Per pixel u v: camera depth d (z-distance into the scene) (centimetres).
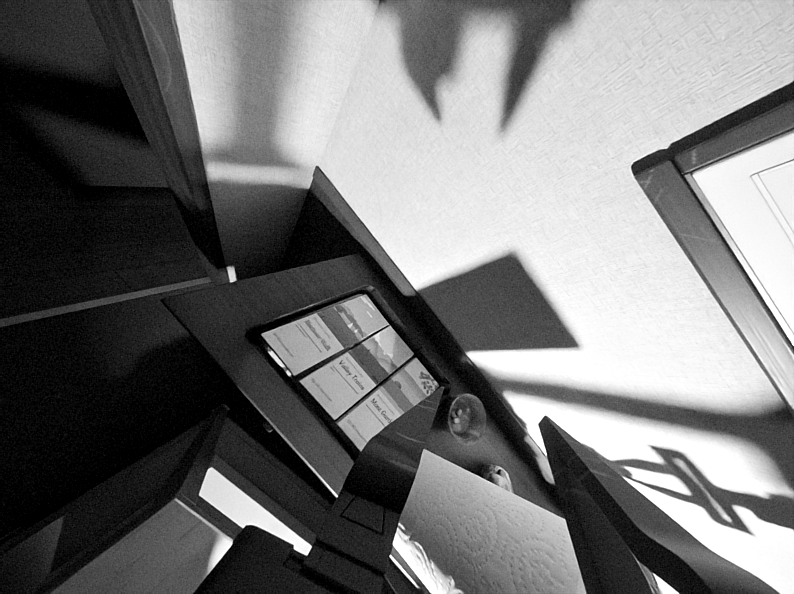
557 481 9.8
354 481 6.3
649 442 33.0
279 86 28.0
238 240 58.9
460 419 47.8
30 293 69.4
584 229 24.0
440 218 34.2
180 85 23.2
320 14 23.2
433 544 22.5
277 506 66.1
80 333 71.9
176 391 79.0
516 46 19.9
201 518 26.1
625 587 7.0
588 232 24.0
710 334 22.4
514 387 44.6
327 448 32.7
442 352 53.0
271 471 69.9
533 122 21.9
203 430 53.3
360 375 38.3
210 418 64.3
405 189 35.2
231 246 60.3
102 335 74.3
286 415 31.4
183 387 80.4
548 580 16.4
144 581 22.5
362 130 34.2
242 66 24.5
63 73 54.8
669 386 27.2
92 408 67.7
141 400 73.7
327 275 43.9
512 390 45.5
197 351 86.3
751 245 17.4
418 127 28.9
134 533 23.2
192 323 29.5
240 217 49.9
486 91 22.9
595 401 34.8
